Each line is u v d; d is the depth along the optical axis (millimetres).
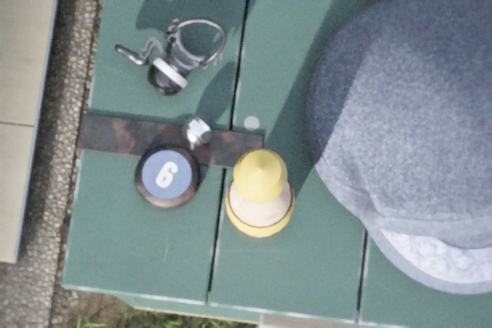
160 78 1046
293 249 1053
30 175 1615
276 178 844
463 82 990
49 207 1626
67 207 1629
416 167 976
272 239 1054
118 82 1079
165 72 1046
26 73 1627
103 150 1067
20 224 1596
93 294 1610
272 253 1052
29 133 1614
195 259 1052
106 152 1067
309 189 1061
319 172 1033
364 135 1000
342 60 1035
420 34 1022
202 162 1064
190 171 1049
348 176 1009
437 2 1045
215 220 1058
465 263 1019
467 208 954
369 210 1003
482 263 1020
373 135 996
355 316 1043
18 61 1630
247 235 1055
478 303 1043
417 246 1022
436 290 1045
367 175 992
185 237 1056
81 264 1053
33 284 1609
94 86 1079
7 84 1625
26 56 1631
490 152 966
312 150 1038
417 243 1022
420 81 996
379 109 998
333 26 1085
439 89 989
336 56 1042
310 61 1080
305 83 1077
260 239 1054
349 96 1015
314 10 1087
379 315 1042
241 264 1051
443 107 982
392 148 987
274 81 1077
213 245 1055
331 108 1022
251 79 1078
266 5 1089
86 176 1066
